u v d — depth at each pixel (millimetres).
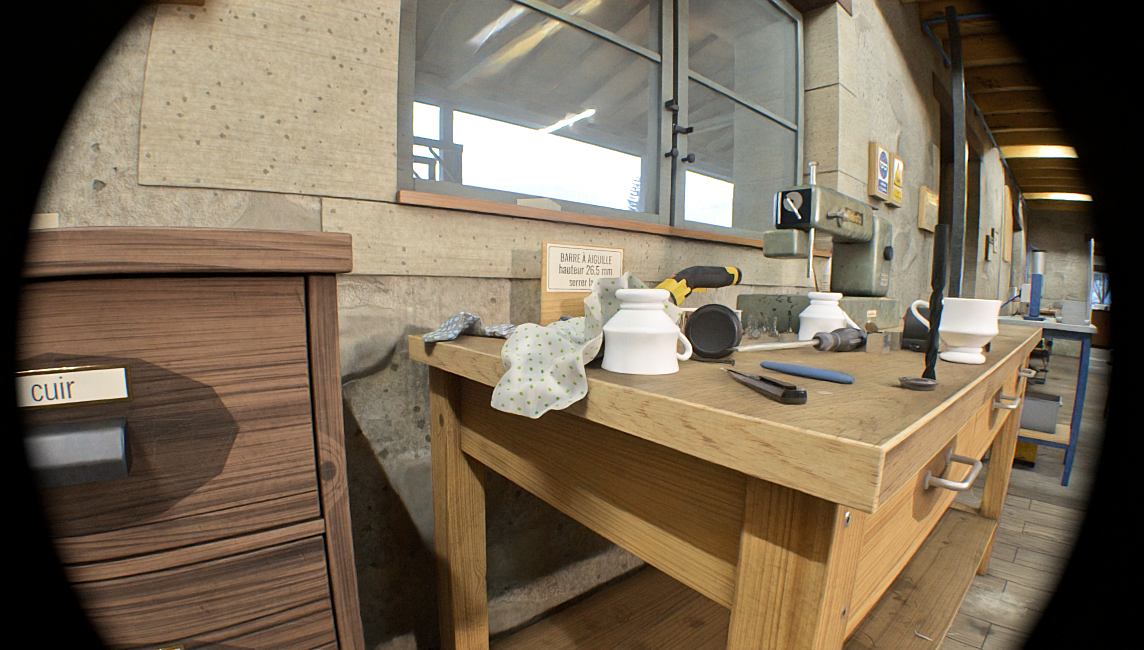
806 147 1943
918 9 2536
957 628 1195
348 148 735
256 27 624
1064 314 2075
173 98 574
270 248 292
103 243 234
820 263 1812
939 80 2829
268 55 642
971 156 3889
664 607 1078
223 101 616
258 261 289
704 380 431
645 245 1182
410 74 911
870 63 2015
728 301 1446
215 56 598
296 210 703
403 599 887
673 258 1254
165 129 575
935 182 2855
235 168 640
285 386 322
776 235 918
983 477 2289
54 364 233
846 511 304
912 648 886
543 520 1085
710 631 991
